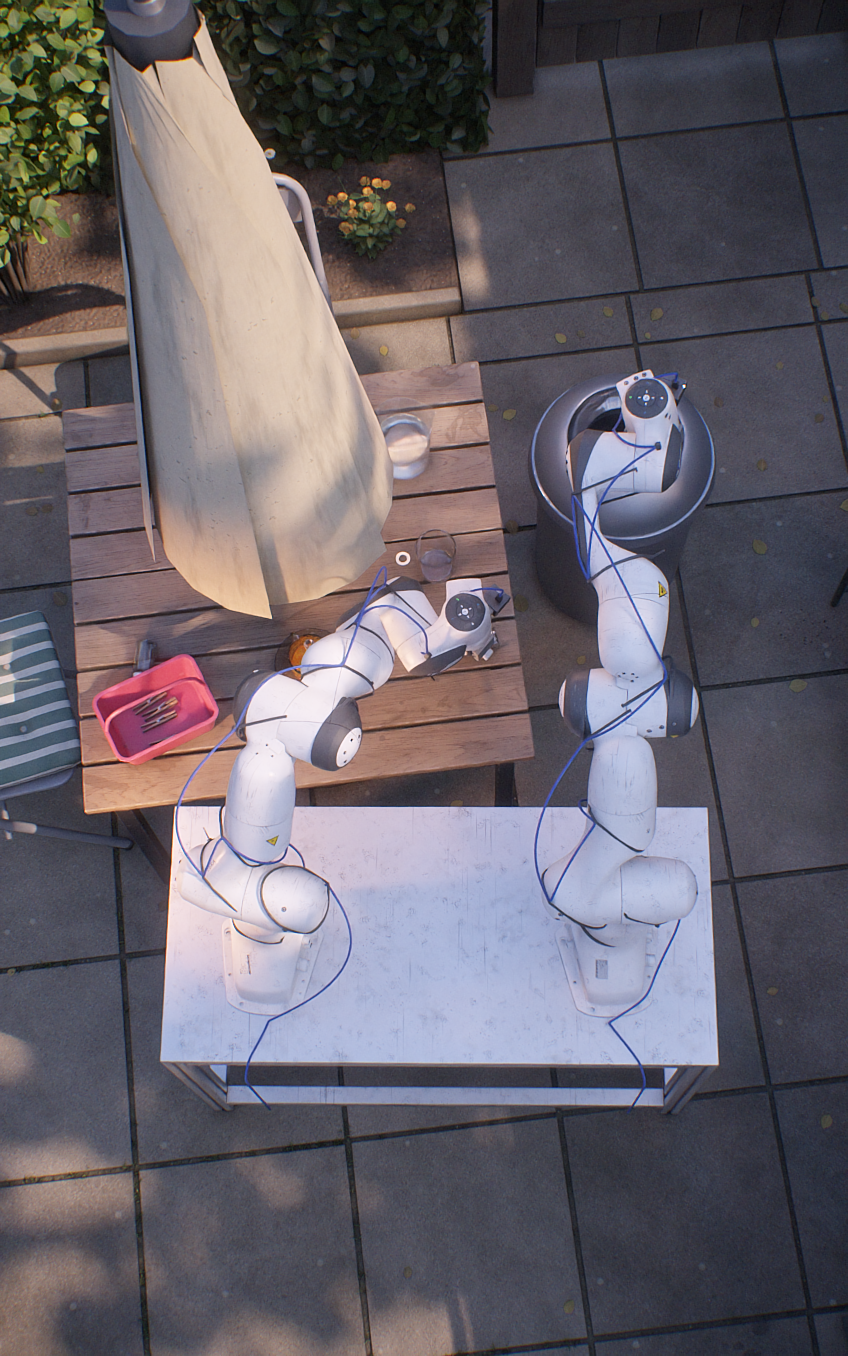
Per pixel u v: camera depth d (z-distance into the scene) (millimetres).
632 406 2939
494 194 4787
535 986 3332
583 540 2937
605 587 2896
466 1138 3974
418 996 3332
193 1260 3904
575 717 2917
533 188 4790
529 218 4759
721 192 4769
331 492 2977
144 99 2153
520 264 4713
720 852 4172
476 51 4447
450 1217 3919
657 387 2937
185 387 2655
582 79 4901
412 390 3769
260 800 2876
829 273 4678
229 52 4359
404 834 3435
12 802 4262
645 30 4744
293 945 3272
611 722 2895
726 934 4108
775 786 4221
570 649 4350
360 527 3125
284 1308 3866
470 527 3660
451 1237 3905
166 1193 3953
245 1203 3941
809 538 4430
